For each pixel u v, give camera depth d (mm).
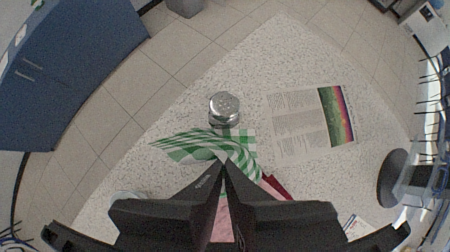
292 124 297
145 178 282
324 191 275
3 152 752
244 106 304
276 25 336
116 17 887
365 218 258
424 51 1405
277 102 304
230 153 126
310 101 305
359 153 286
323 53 324
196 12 1366
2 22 285
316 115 300
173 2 1220
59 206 1084
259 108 303
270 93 307
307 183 279
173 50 1330
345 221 260
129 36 1124
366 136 292
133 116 1237
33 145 879
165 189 279
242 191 74
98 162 1174
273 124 297
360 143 290
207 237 73
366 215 259
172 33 1361
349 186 275
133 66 1310
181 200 66
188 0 1140
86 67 990
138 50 1336
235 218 76
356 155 286
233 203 81
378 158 283
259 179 241
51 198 1094
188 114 302
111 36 983
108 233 259
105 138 1208
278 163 286
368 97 307
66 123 1195
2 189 753
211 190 76
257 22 1381
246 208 55
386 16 1512
